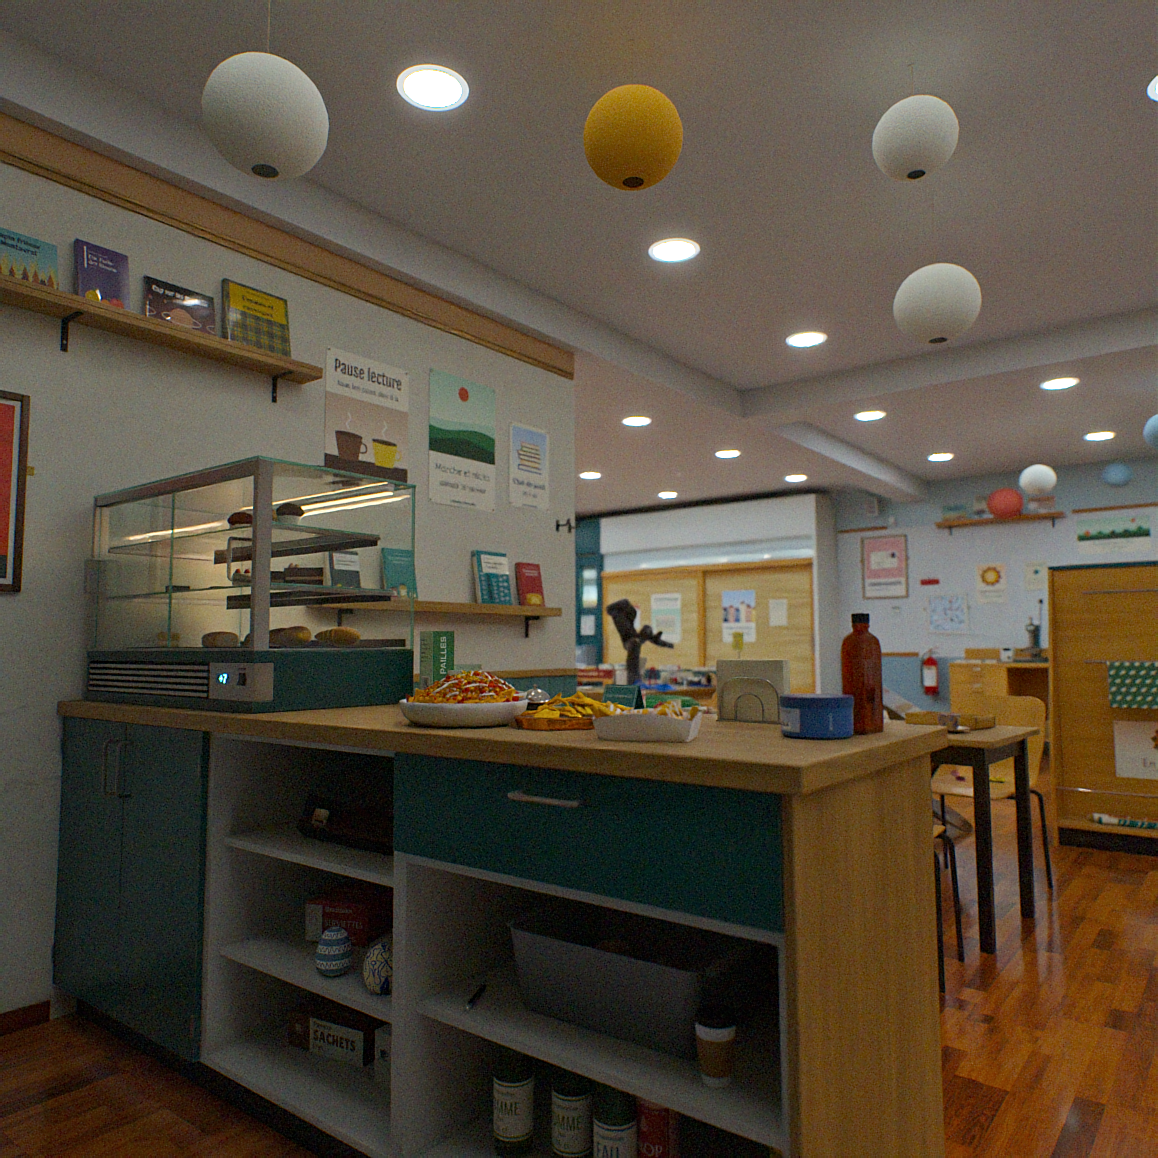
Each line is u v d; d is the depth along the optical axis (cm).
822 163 319.9
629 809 132.2
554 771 141.7
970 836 487.7
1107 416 677.2
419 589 372.2
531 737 149.3
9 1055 230.0
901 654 947.4
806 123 295.4
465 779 154.1
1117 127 298.4
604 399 624.5
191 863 209.2
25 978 247.7
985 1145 186.7
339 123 294.2
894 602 956.8
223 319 306.9
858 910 132.2
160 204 291.0
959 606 913.8
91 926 239.4
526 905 191.2
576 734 154.1
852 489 989.7
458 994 169.1
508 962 185.7
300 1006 212.7
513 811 146.7
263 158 213.6
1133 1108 201.4
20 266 254.0
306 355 333.4
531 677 424.4
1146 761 462.4
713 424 617.9
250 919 214.7
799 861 116.6
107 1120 198.1
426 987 167.6
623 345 491.3
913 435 735.9
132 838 228.0
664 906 127.4
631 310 459.2
